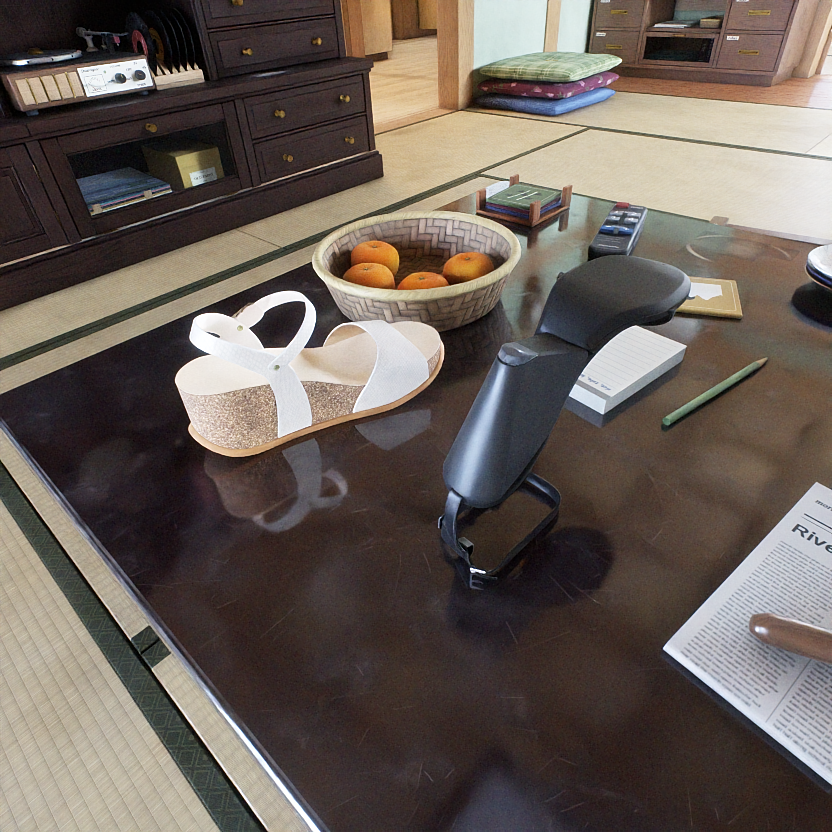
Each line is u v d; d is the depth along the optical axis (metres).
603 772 0.299
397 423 0.534
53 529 0.907
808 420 0.509
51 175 1.503
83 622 0.774
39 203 1.511
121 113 1.549
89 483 0.490
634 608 0.372
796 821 0.278
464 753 0.309
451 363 0.609
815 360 0.581
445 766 0.305
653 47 3.832
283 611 0.383
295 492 0.470
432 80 4.150
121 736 0.654
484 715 0.324
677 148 2.444
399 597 0.387
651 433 0.505
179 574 0.411
